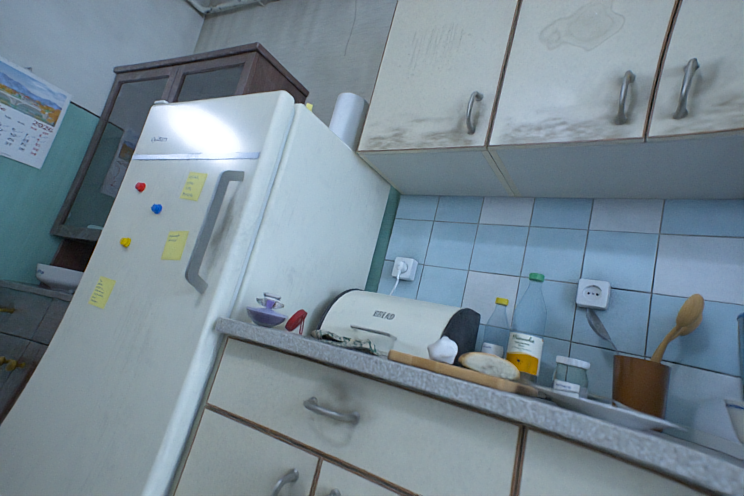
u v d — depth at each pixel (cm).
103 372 108.8
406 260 142.5
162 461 91.9
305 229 119.1
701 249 108.2
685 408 101.1
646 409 92.3
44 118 206.5
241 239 101.8
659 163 99.8
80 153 217.3
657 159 98.4
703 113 89.0
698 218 110.4
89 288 123.2
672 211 113.3
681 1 98.0
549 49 109.3
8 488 109.2
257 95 113.3
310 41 209.0
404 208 153.0
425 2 134.9
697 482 51.4
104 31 223.3
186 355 97.0
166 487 93.6
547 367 115.9
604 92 99.3
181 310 102.4
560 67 106.4
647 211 115.8
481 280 131.4
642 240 114.3
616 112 96.7
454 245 139.2
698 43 93.7
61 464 104.5
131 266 117.3
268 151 106.1
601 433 56.0
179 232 111.7
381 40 185.6
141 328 107.4
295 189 114.5
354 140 145.6
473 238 136.8
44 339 162.9
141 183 126.0
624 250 115.5
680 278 108.2
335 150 126.5
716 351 101.6
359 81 184.9
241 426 88.9
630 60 98.9
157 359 101.1
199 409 98.7
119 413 101.4
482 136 111.1
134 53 233.6
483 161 117.0
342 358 77.3
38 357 160.7
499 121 110.0
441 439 69.0
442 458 68.1
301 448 80.6
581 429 57.1
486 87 114.9
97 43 221.2
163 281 108.9
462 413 68.5
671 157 96.7
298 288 119.0
